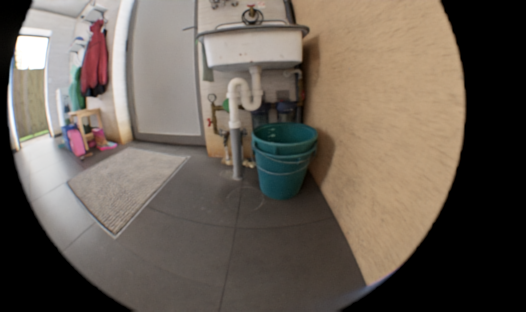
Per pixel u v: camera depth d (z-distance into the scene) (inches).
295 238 10.81
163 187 22.64
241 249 10.42
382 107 7.52
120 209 13.52
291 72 28.32
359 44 9.60
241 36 19.95
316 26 18.58
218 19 31.52
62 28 30.18
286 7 27.32
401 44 4.18
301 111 31.23
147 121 48.46
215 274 6.69
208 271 7.03
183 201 19.39
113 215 11.50
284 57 19.95
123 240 7.84
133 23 42.55
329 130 18.39
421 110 3.09
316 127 23.54
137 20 42.78
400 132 5.17
